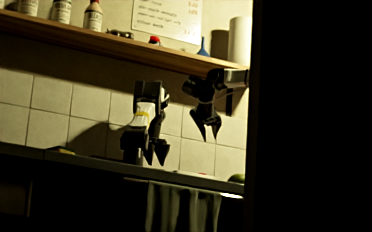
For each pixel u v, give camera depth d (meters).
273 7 1.115
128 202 3.102
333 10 0.991
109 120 3.425
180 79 3.608
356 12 0.951
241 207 3.061
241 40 3.614
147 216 2.659
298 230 0.968
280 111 1.050
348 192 0.901
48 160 2.631
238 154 3.627
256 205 1.057
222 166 3.582
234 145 3.630
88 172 2.728
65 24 3.255
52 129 3.318
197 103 3.613
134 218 3.366
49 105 3.337
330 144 0.946
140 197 3.014
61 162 2.647
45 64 3.378
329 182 0.934
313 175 0.963
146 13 3.616
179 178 2.797
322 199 0.939
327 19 0.999
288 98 1.040
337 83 0.957
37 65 3.364
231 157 3.610
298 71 1.032
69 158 2.660
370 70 0.908
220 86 3.241
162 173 2.776
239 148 3.637
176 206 2.710
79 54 3.448
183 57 3.446
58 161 2.643
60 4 3.333
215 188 2.841
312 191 0.959
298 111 1.015
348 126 0.923
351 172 0.903
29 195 2.688
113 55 3.473
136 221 3.372
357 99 0.919
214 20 3.749
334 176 0.928
